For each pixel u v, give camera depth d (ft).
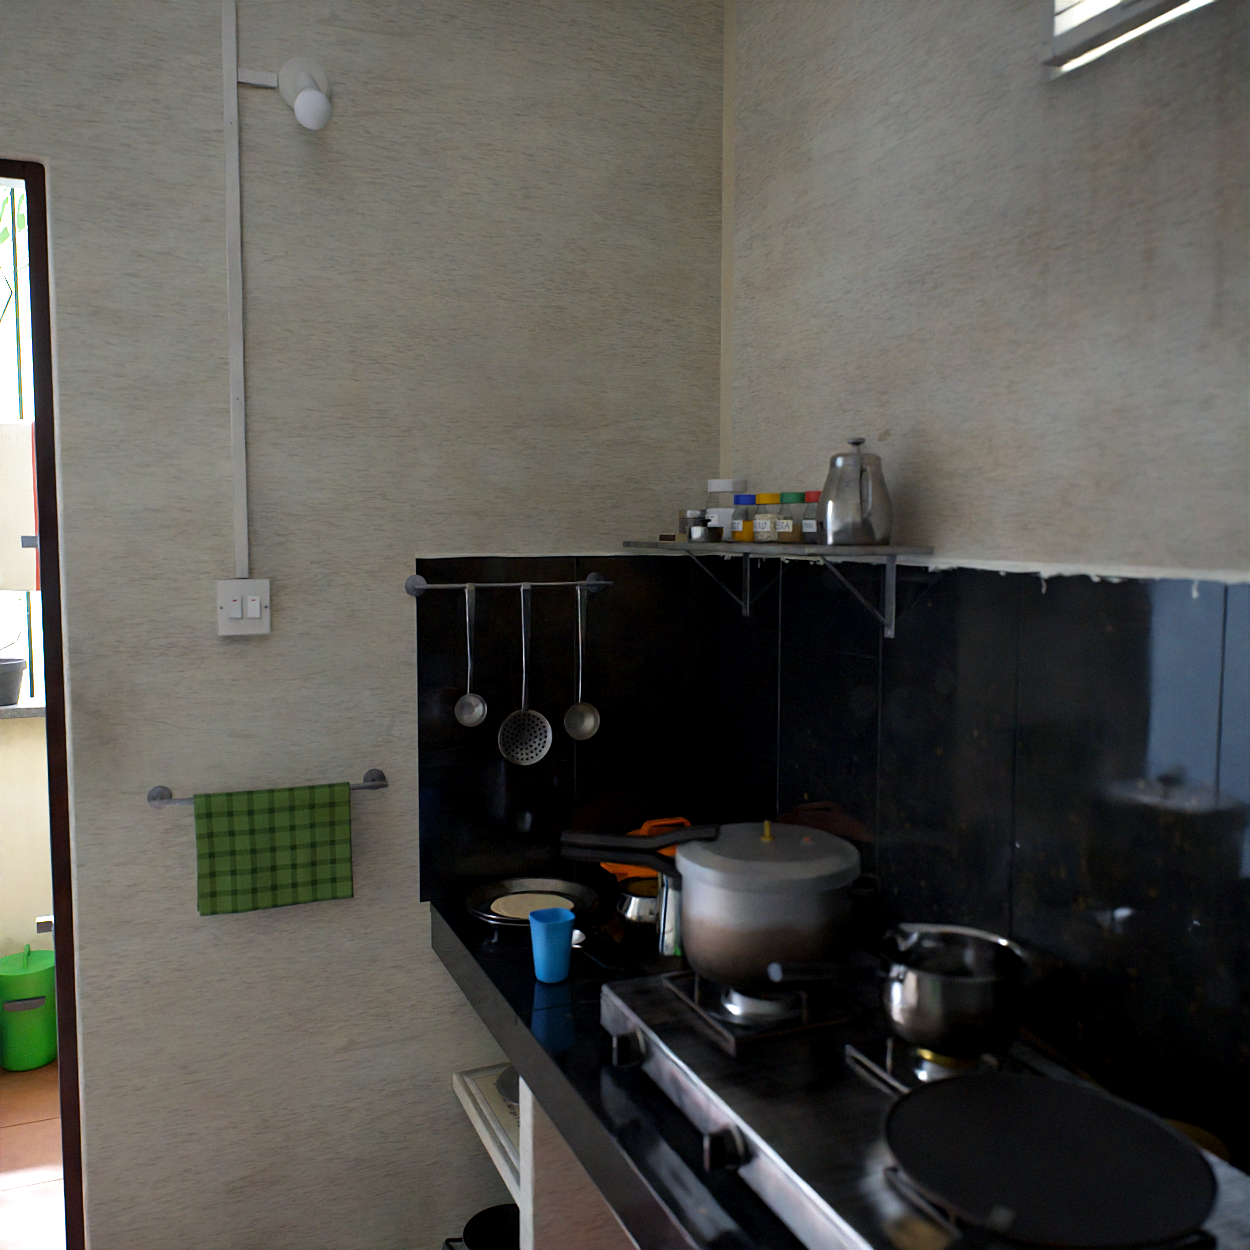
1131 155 4.343
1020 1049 4.376
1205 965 4.129
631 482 7.258
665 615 7.410
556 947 5.658
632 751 7.391
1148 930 4.361
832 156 6.190
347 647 6.635
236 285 6.216
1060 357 4.705
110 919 6.243
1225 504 4.010
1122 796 4.459
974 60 5.133
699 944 4.595
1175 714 4.218
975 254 5.163
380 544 6.665
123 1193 6.376
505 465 6.925
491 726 7.004
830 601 6.314
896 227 5.690
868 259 5.914
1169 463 4.222
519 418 6.938
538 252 6.906
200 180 6.141
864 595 6.014
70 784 6.133
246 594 6.285
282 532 6.444
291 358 6.393
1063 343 4.687
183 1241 6.524
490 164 6.752
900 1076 4.150
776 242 6.753
